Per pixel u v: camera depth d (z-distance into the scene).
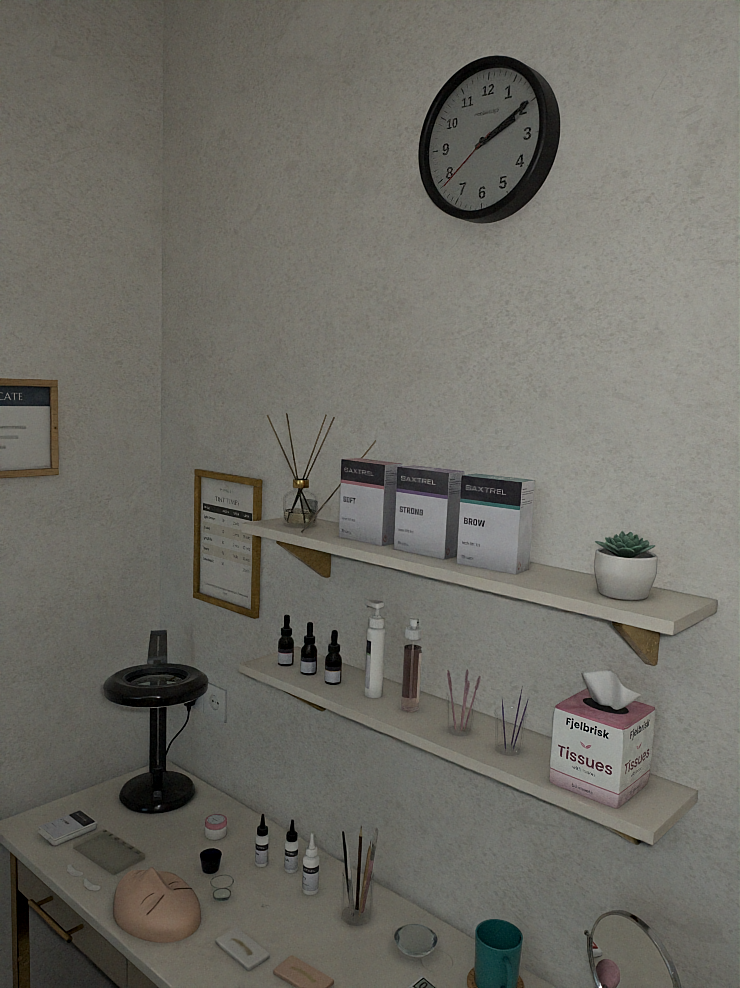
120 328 1.994
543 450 1.370
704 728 1.223
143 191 1.995
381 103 1.547
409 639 1.600
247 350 1.862
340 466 1.691
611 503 1.296
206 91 1.890
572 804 1.193
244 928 1.533
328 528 1.634
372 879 1.719
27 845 1.769
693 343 1.191
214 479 1.968
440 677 1.555
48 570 1.930
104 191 1.919
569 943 1.409
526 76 1.290
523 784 1.247
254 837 1.837
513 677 1.444
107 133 1.907
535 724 1.421
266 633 1.892
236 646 1.971
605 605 1.136
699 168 1.167
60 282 1.866
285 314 1.768
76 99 1.842
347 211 1.625
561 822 1.401
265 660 1.721
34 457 1.863
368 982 1.409
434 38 1.455
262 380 1.835
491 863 1.508
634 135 1.227
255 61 1.771
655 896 1.296
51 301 1.856
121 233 1.965
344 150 1.618
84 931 1.645
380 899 1.636
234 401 1.906
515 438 1.405
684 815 1.254
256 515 1.859
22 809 1.955
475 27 1.397
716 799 1.219
